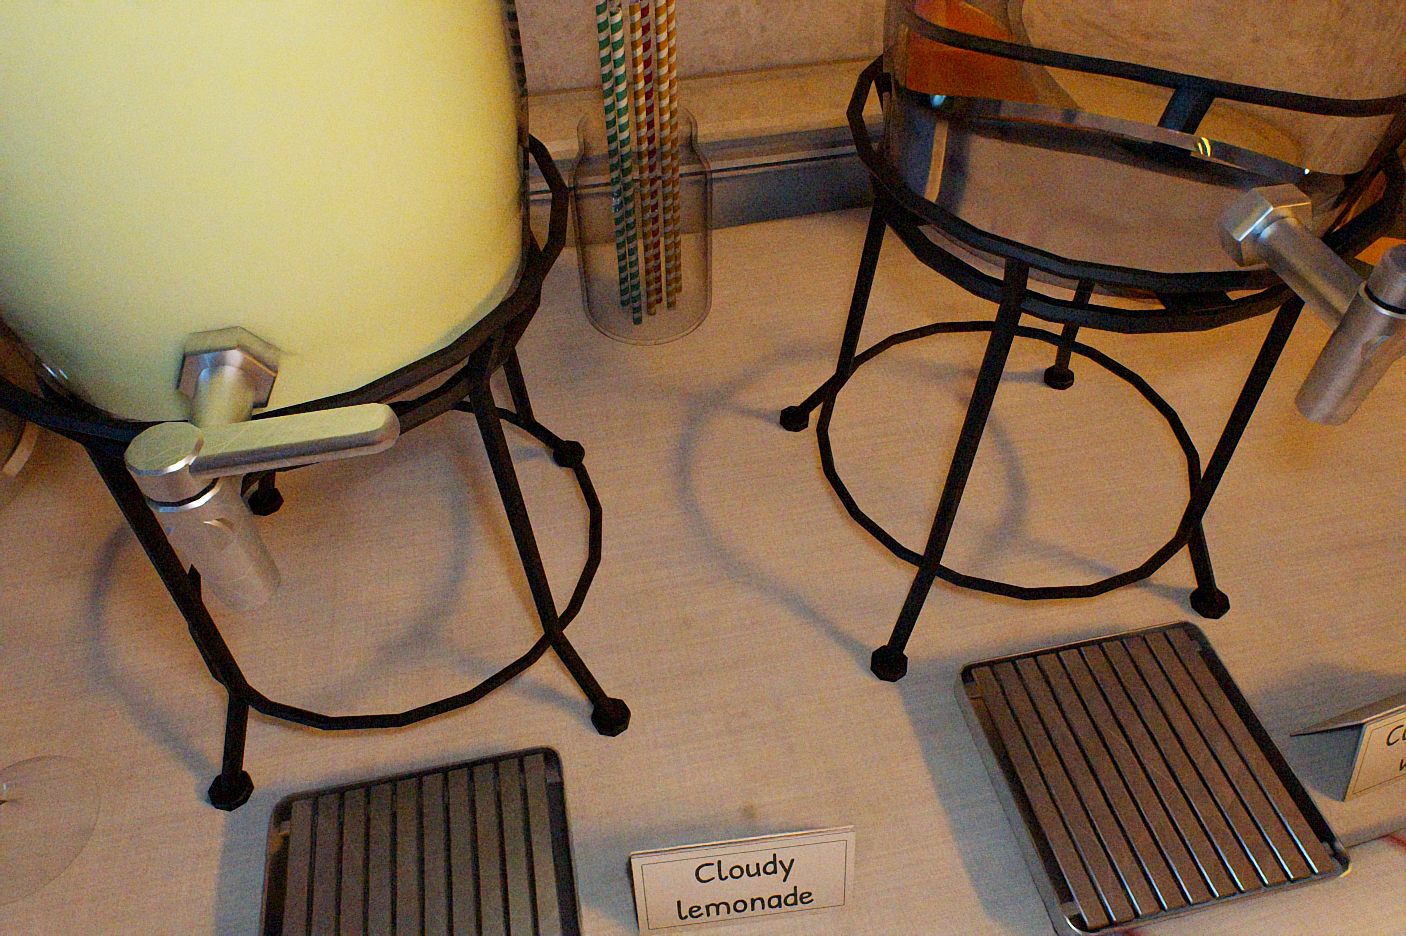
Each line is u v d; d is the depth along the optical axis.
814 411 0.571
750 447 0.553
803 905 0.379
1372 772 0.406
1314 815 0.392
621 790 0.418
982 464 0.542
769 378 0.590
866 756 0.427
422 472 0.542
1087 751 0.409
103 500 0.531
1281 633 0.467
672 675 0.455
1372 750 0.398
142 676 0.458
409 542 0.509
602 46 0.496
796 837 0.361
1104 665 0.436
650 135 0.541
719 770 0.424
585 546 0.506
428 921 0.367
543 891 0.374
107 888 0.393
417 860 0.382
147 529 0.320
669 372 0.595
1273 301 0.324
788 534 0.510
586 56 0.640
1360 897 0.367
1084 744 0.411
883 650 0.456
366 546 0.508
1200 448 0.548
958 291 0.645
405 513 0.523
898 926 0.380
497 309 0.284
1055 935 0.377
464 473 0.541
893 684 0.451
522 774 0.409
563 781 0.402
